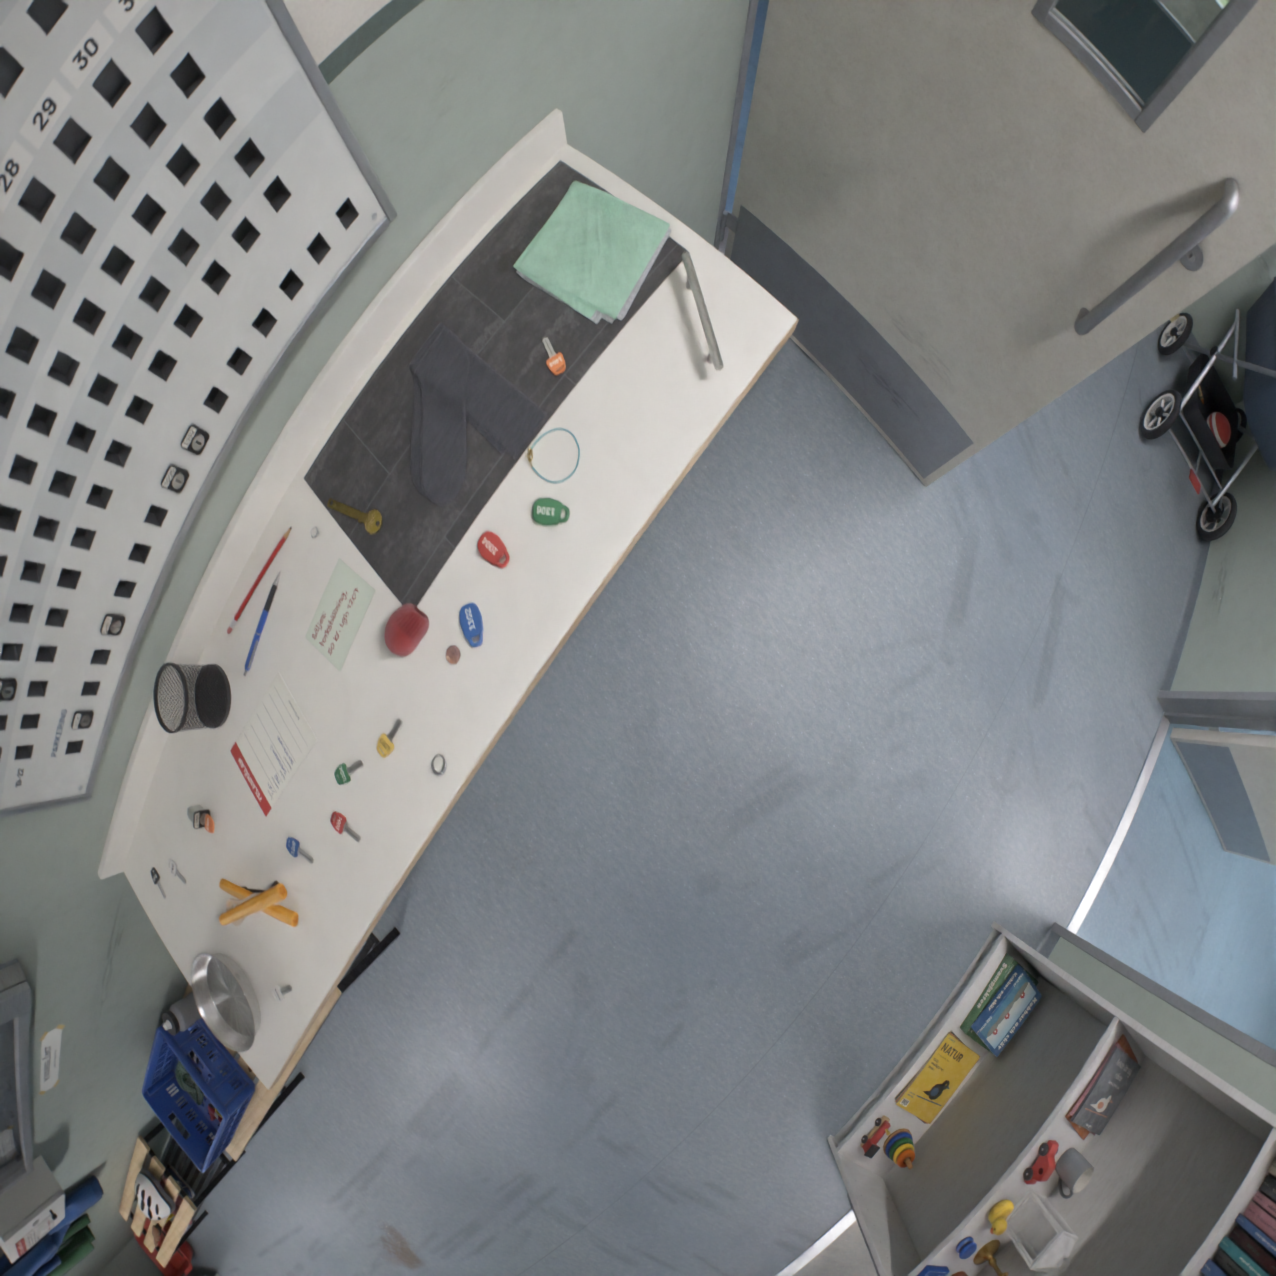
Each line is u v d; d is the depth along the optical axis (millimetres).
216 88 211
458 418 622
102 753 443
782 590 1522
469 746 608
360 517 619
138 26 129
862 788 1491
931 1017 1446
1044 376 870
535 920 1472
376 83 365
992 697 1504
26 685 291
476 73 454
